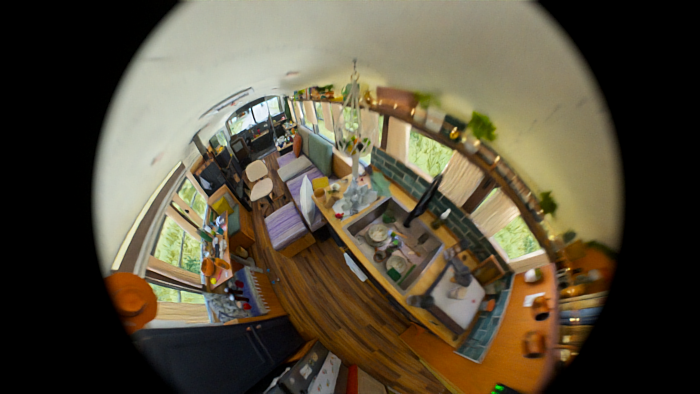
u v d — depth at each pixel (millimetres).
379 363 590
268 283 1171
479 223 543
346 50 258
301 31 93
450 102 377
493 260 421
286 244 1222
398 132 743
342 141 694
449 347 276
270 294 1025
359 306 1168
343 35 144
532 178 166
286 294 1172
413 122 507
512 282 257
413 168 863
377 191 1039
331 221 872
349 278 1398
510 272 322
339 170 1713
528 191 170
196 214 652
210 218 937
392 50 206
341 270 1460
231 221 1252
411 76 372
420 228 884
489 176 311
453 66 149
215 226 848
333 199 949
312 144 1730
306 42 162
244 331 265
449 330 346
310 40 153
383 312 1107
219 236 830
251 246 1514
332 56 325
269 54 165
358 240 992
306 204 1188
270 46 115
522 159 192
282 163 2064
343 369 463
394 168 1012
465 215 637
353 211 924
